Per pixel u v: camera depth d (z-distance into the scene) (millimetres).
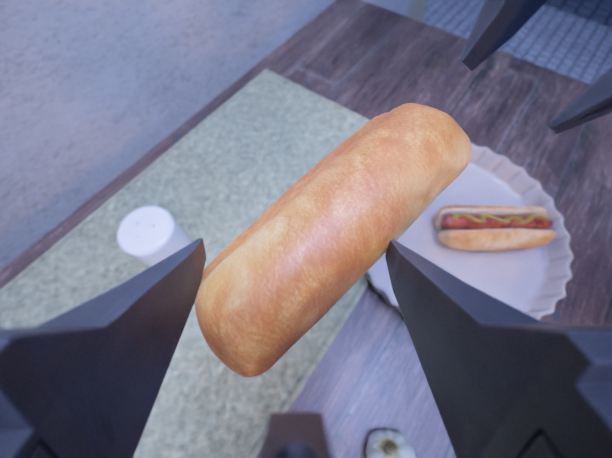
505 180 464
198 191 473
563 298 395
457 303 81
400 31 665
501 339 67
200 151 510
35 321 385
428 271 98
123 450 80
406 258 107
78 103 610
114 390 75
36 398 54
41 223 688
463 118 544
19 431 53
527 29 2069
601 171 487
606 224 444
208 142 519
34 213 664
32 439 53
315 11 1024
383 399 345
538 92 572
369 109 557
